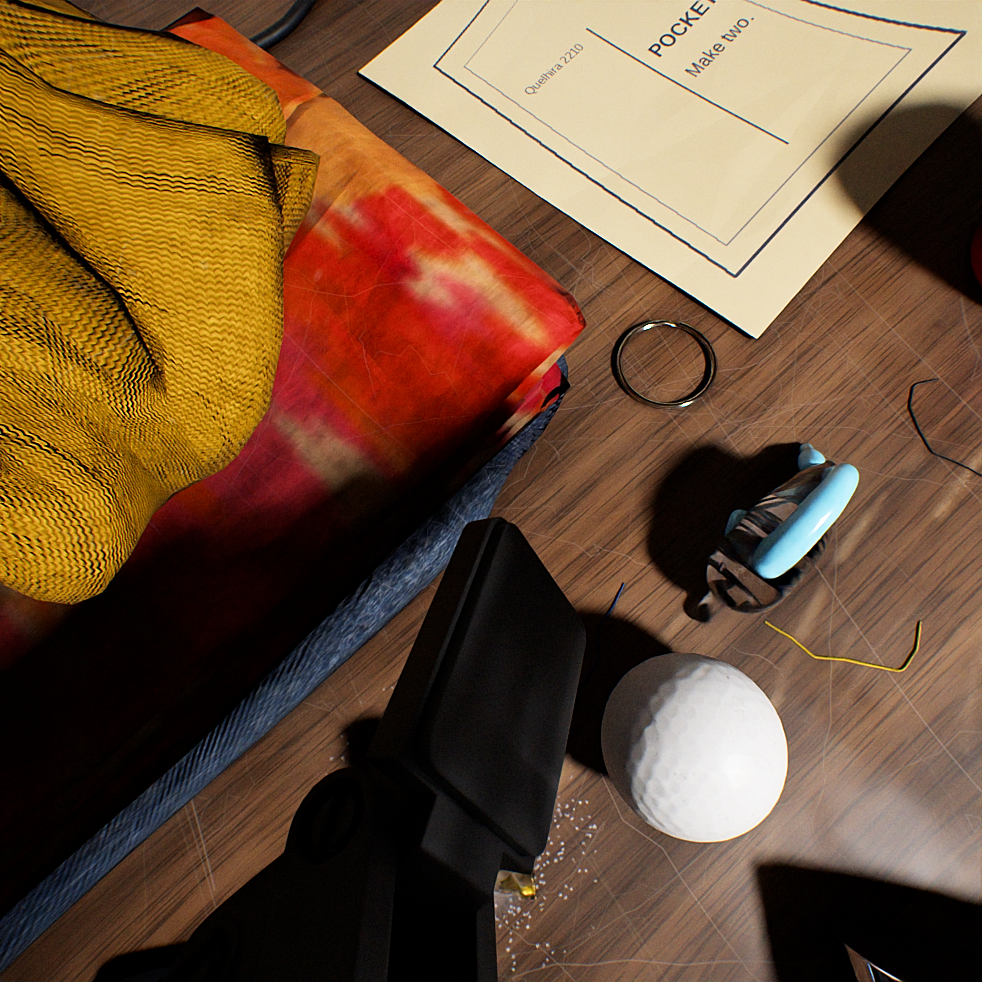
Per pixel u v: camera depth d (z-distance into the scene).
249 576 0.130
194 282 0.095
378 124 0.234
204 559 0.135
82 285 0.094
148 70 0.103
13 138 0.081
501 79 0.234
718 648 0.171
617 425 0.192
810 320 0.198
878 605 0.172
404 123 0.233
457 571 0.084
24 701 0.127
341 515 0.131
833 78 0.224
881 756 0.160
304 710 0.173
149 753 0.135
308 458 0.140
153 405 0.091
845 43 0.228
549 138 0.226
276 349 0.109
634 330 0.199
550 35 0.239
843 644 0.169
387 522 0.140
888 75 0.222
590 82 0.232
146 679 0.124
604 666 0.171
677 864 0.156
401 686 0.073
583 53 0.236
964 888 0.153
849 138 0.215
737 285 0.201
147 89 0.101
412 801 0.069
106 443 0.092
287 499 0.137
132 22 0.257
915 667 0.166
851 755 0.161
